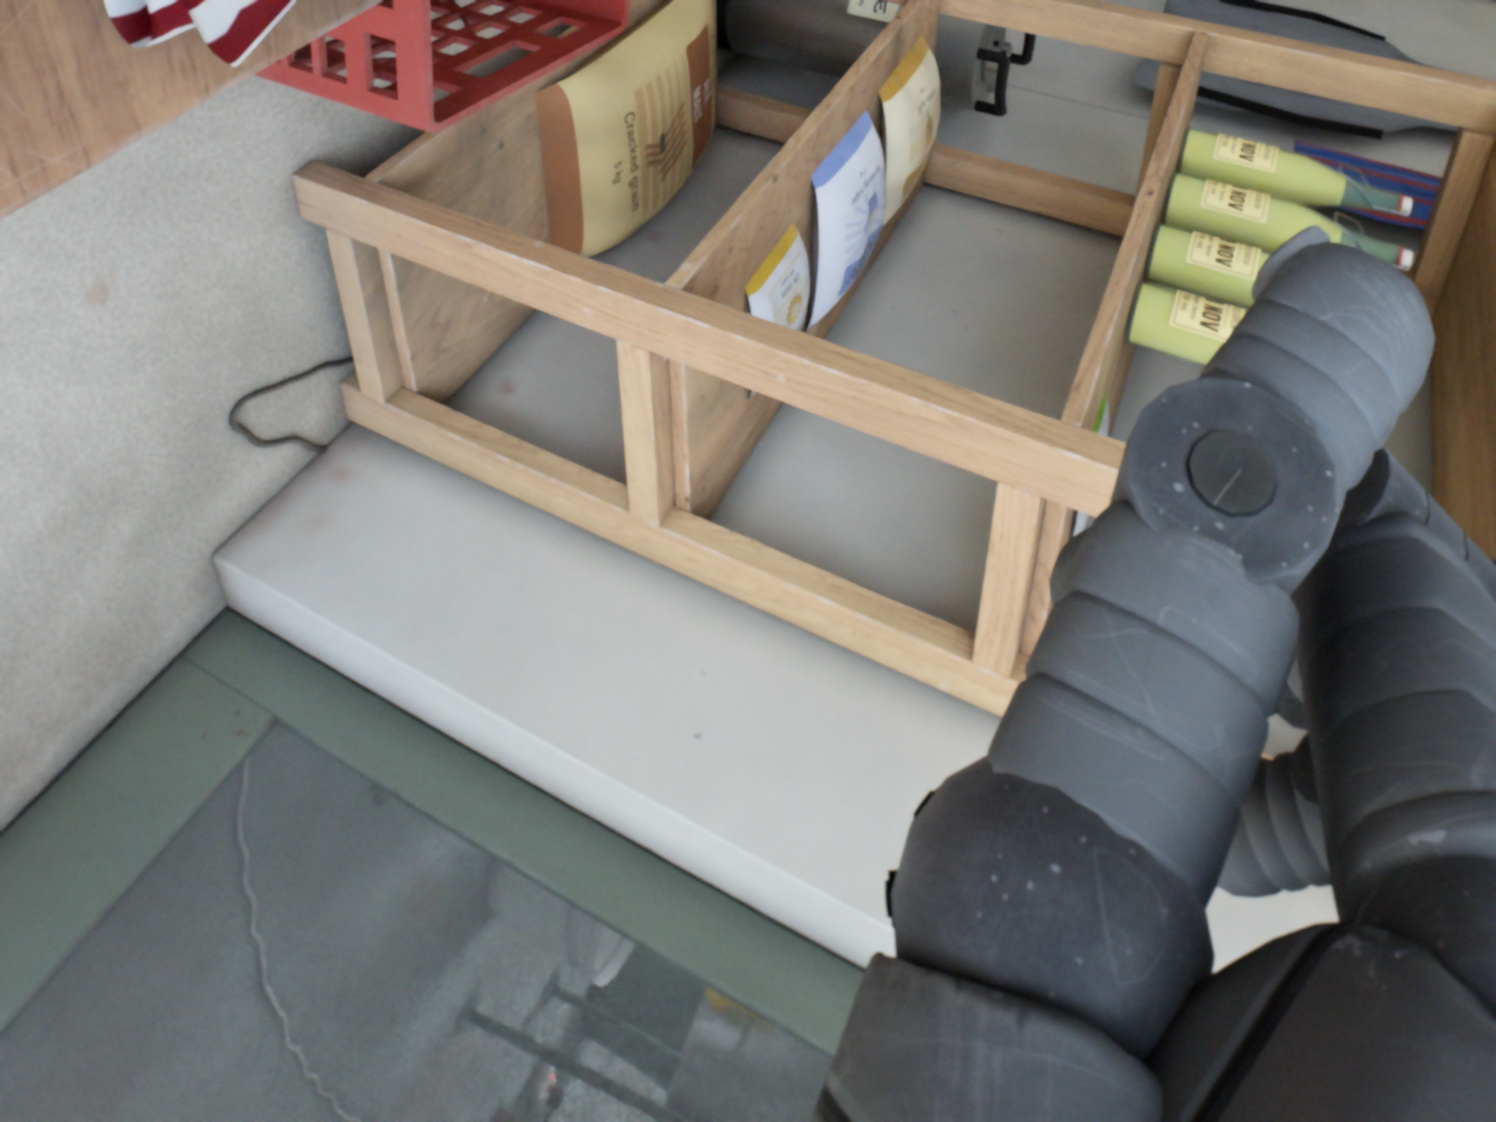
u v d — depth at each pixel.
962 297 1.778
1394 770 0.080
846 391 1.086
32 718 1.168
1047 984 0.072
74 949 1.070
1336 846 0.080
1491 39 2.534
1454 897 0.069
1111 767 0.080
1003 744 0.084
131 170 1.154
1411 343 0.101
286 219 1.364
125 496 1.226
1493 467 1.197
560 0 1.408
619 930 1.098
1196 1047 0.069
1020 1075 0.067
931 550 1.375
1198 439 0.095
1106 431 1.211
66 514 1.161
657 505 1.298
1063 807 0.079
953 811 0.082
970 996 0.071
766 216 1.364
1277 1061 0.065
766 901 1.095
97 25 0.261
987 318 1.736
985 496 1.446
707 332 1.139
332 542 1.375
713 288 1.263
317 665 1.326
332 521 1.402
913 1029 0.071
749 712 1.197
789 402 1.127
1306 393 0.097
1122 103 2.288
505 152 1.573
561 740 1.168
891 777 1.138
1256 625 0.086
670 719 1.189
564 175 1.681
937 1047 0.070
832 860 1.069
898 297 1.777
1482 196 1.557
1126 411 1.572
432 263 1.299
